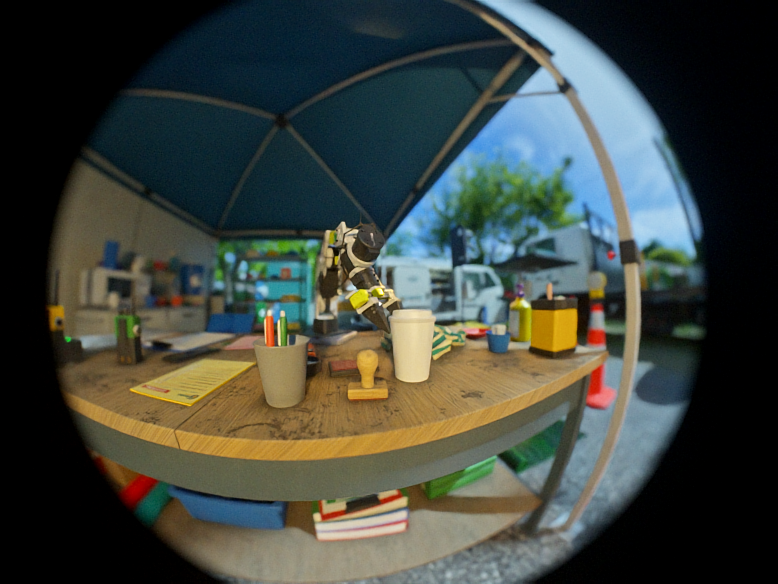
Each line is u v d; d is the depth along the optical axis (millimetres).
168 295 1406
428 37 533
